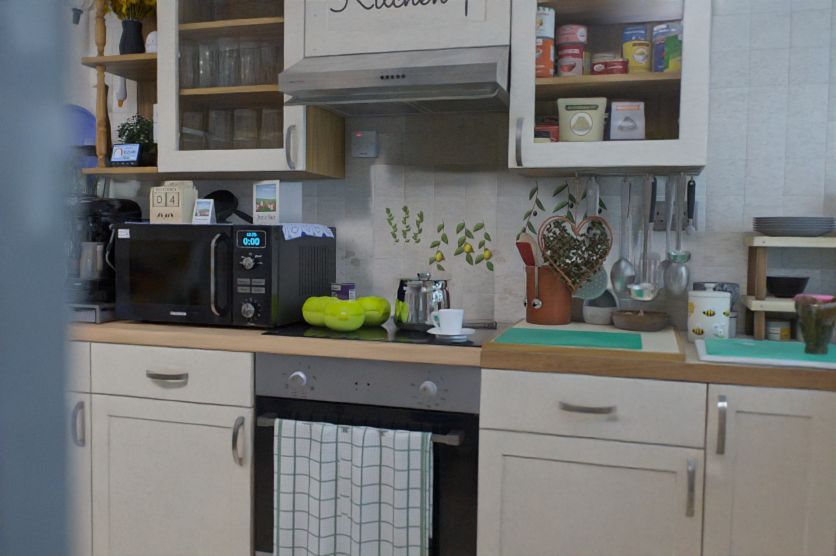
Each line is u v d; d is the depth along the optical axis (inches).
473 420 70.68
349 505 72.57
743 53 83.75
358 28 84.07
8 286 10.83
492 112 91.65
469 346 71.34
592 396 66.65
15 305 10.96
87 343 82.31
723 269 85.43
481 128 92.79
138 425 81.12
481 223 93.33
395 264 96.91
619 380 65.91
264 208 90.63
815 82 81.80
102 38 95.72
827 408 61.19
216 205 98.48
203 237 81.79
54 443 11.76
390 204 96.73
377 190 97.15
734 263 85.06
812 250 82.68
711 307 74.92
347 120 97.90
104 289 87.47
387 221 96.96
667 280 80.29
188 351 78.60
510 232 92.36
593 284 82.62
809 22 81.69
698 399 64.06
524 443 68.65
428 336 77.16
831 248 82.11
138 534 81.80
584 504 67.52
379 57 81.31
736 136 84.37
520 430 68.70
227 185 103.50
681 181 77.21
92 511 83.47
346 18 84.43
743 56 83.77
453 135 93.86
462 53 78.27
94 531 83.25
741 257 84.86
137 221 91.72
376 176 97.09
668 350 66.31
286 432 73.96
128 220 90.17
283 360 76.20
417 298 80.33
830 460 61.31
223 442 78.13
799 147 82.56
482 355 69.40
